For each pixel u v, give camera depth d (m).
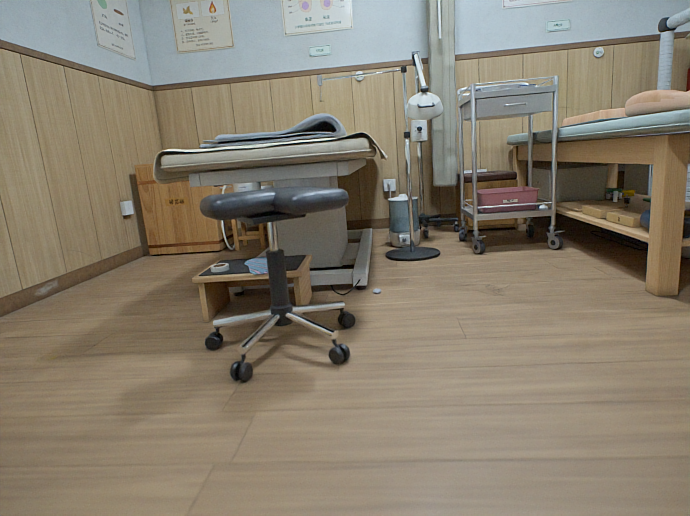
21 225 2.074
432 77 2.831
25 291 2.068
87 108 2.595
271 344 1.400
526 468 0.776
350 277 1.890
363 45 3.180
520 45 3.096
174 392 1.145
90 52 2.660
